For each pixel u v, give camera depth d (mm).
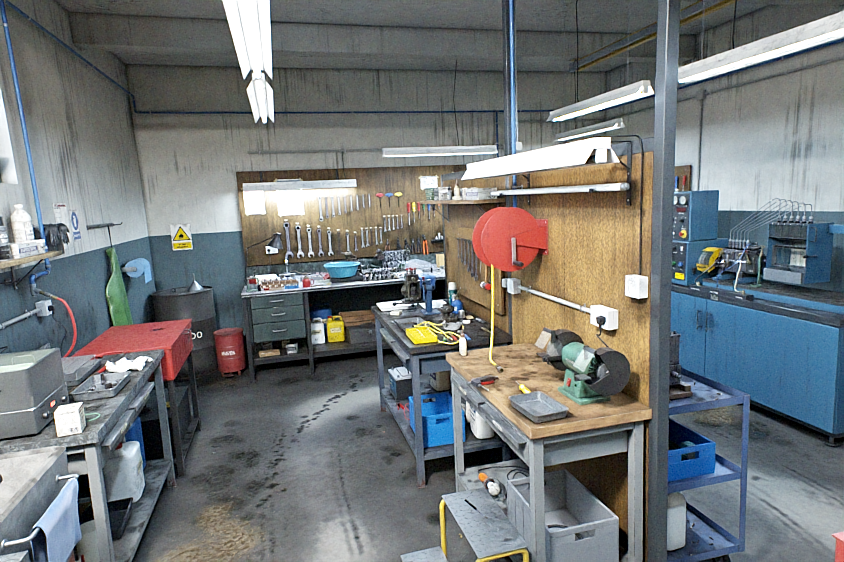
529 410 2049
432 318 3757
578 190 2095
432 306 4163
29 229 2841
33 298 3031
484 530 2046
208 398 4897
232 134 5839
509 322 3232
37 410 2109
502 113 6614
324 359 5913
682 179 5726
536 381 2359
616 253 2143
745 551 2556
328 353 5554
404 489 3208
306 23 4467
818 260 3936
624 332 2139
